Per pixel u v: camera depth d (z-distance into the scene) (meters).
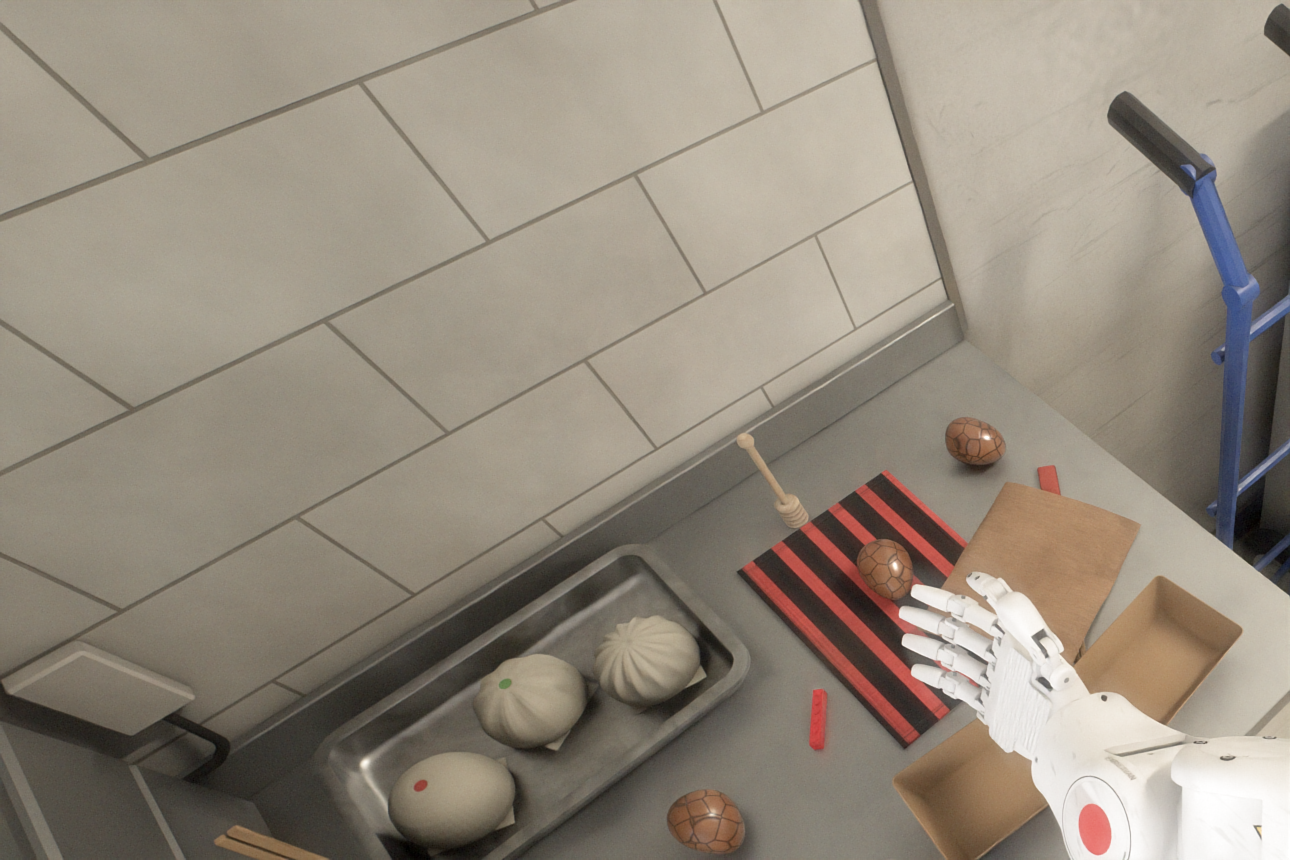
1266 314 0.934
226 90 0.438
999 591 0.561
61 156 0.413
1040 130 0.828
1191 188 0.762
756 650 0.724
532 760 0.671
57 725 0.548
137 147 0.428
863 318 0.805
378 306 0.536
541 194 0.562
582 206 0.584
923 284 0.831
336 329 0.528
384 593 0.644
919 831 0.656
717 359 0.723
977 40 0.724
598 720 0.688
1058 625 0.724
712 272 0.675
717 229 0.658
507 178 0.544
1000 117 0.787
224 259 0.475
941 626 0.637
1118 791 0.468
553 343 0.623
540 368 0.627
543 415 0.649
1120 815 0.467
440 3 0.475
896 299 0.819
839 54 0.644
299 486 0.564
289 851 0.457
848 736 0.690
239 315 0.493
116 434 0.486
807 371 0.796
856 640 0.727
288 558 0.585
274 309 0.502
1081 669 0.694
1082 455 0.832
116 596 0.530
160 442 0.501
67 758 0.520
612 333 0.649
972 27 0.714
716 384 0.737
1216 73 0.953
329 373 0.539
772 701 0.703
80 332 0.452
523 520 0.687
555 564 0.720
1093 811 0.482
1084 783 0.487
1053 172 0.871
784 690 0.708
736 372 0.744
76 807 0.498
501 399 0.621
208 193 0.455
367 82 0.473
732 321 0.712
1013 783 0.675
